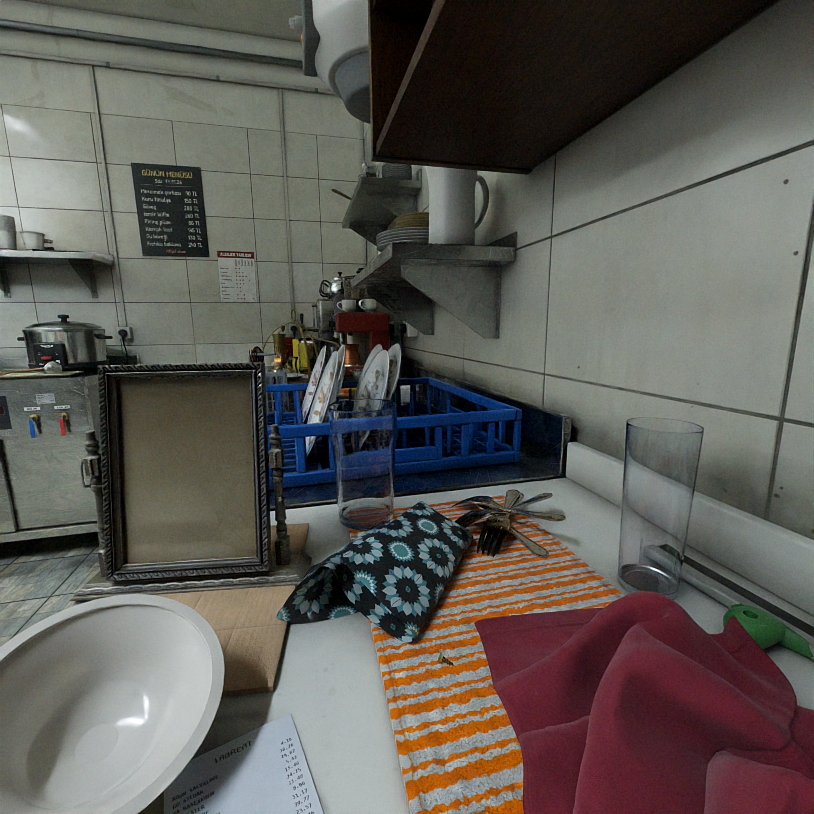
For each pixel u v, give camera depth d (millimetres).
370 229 1989
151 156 2278
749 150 407
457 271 903
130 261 2340
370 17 663
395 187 1435
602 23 400
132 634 269
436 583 361
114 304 2358
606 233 600
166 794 218
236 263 2473
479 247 825
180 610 277
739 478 433
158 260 2373
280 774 227
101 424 368
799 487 381
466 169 760
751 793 166
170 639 270
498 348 948
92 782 222
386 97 690
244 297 2516
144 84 2215
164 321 2435
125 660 266
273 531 491
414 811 207
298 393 1036
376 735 249
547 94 522
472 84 499
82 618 259
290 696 276
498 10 382
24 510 1877
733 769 180
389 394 959
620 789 191
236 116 2344
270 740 246
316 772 229
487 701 267
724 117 429
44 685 238
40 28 2039
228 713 265
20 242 2202
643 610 289
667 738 219
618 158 570
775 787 162
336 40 879
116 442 375
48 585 1782
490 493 606
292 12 2135
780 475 396
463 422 696
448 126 603
